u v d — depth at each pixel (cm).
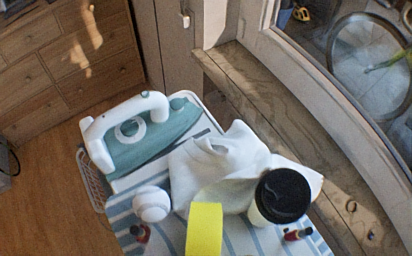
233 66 69.4
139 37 148.3
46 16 97.3
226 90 64.6
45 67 119.5
